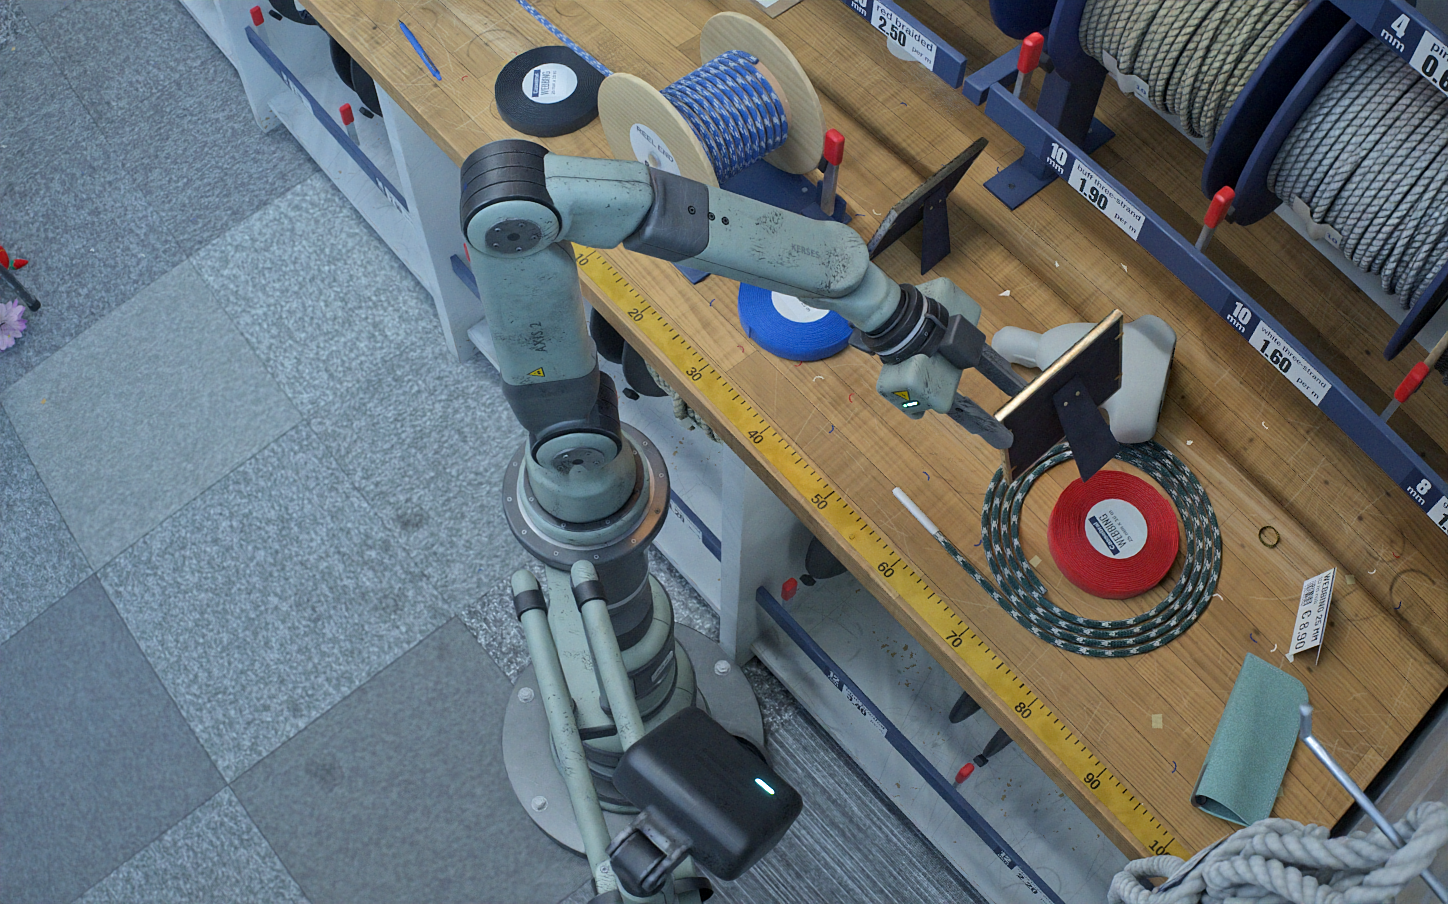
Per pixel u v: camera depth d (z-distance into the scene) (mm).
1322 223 1209
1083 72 1394
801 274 1066
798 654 2212
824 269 1079
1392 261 1149
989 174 1645
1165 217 1622
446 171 2120
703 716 780
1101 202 1306
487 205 936
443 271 2308
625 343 2004
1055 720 1324
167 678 2247
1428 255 1117
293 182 2759
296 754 2194
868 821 2167
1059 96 1507
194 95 2883
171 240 2689
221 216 2718
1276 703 1318
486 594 2340
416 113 1691
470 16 1762
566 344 1110
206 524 2389
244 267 2656
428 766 2194
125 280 2641
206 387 2523
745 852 718
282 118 2736
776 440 1466
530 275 1020
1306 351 1196
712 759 756
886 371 1147
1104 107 1705
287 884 2088
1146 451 1462
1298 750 1308
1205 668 1351
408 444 2473
